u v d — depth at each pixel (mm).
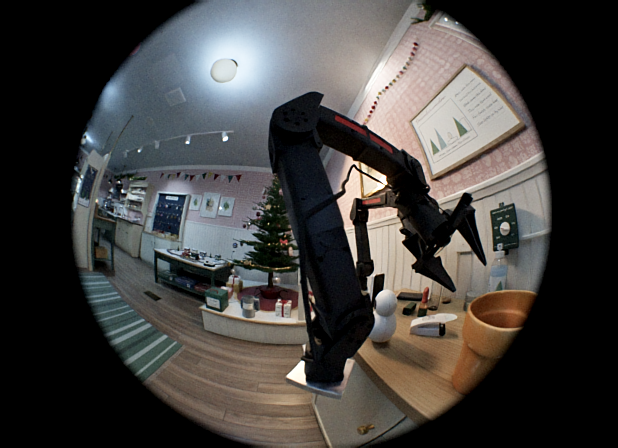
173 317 692
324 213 136
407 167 215
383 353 144
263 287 1664
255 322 953
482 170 207
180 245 2080
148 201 1994
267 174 2902
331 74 906
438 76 244
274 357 726
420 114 468
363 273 526
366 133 191
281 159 143
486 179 194
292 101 143
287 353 810
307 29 414
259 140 1991
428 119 425
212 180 2612
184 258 1428
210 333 781
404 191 226
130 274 732
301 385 82
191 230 2271
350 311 122
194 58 397
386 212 828
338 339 106
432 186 476
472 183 262
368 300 131
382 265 783
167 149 1707
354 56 657
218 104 1157
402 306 337
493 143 123
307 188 139
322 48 617
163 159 1988
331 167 2199
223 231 2444
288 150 142
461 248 291
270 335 953
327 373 91
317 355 96
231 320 913
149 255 1505
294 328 1024
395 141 731
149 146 1370
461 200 114
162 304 765
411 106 525
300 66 828
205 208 2440
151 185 2038
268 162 2661
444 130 349
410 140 596
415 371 67
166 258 1298
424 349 109
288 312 1140
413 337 162
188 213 2329
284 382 442
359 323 110
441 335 119
